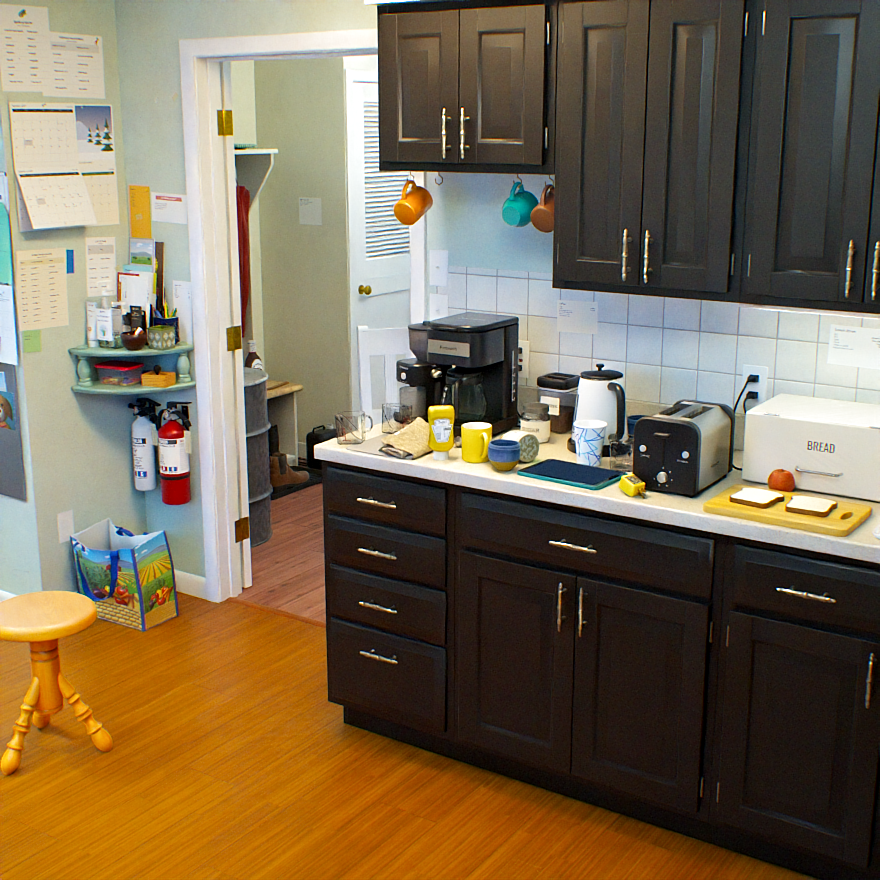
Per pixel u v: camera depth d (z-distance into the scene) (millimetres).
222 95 4452
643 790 3152
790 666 2858
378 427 3724
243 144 6139
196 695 4014
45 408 4448
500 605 3285
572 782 3389
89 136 4442
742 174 2999
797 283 2959
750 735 2960
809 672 2835
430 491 3342
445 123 3380
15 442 4434
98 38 4417
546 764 3307
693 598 2982
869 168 2812
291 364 6792
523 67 3251
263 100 6518
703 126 3012
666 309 3508
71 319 4491
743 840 3128
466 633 3366
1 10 4071
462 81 3354
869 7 2741
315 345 6668
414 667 3496
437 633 3428
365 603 3508
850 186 2844
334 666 3677
